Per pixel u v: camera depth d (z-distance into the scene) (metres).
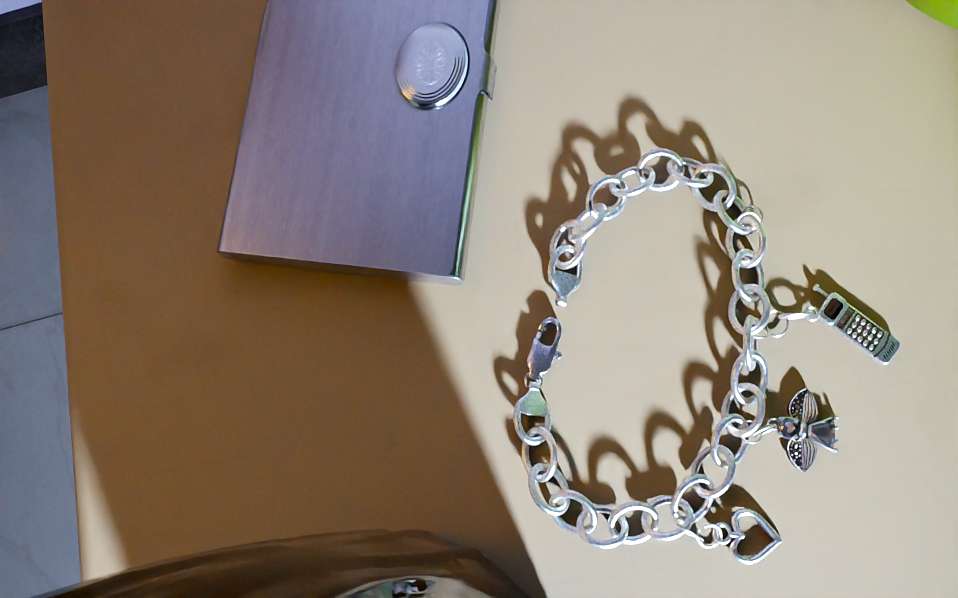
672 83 0.196
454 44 0.195
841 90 0.191
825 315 0.177
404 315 0.190
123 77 0.214
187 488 0.187
